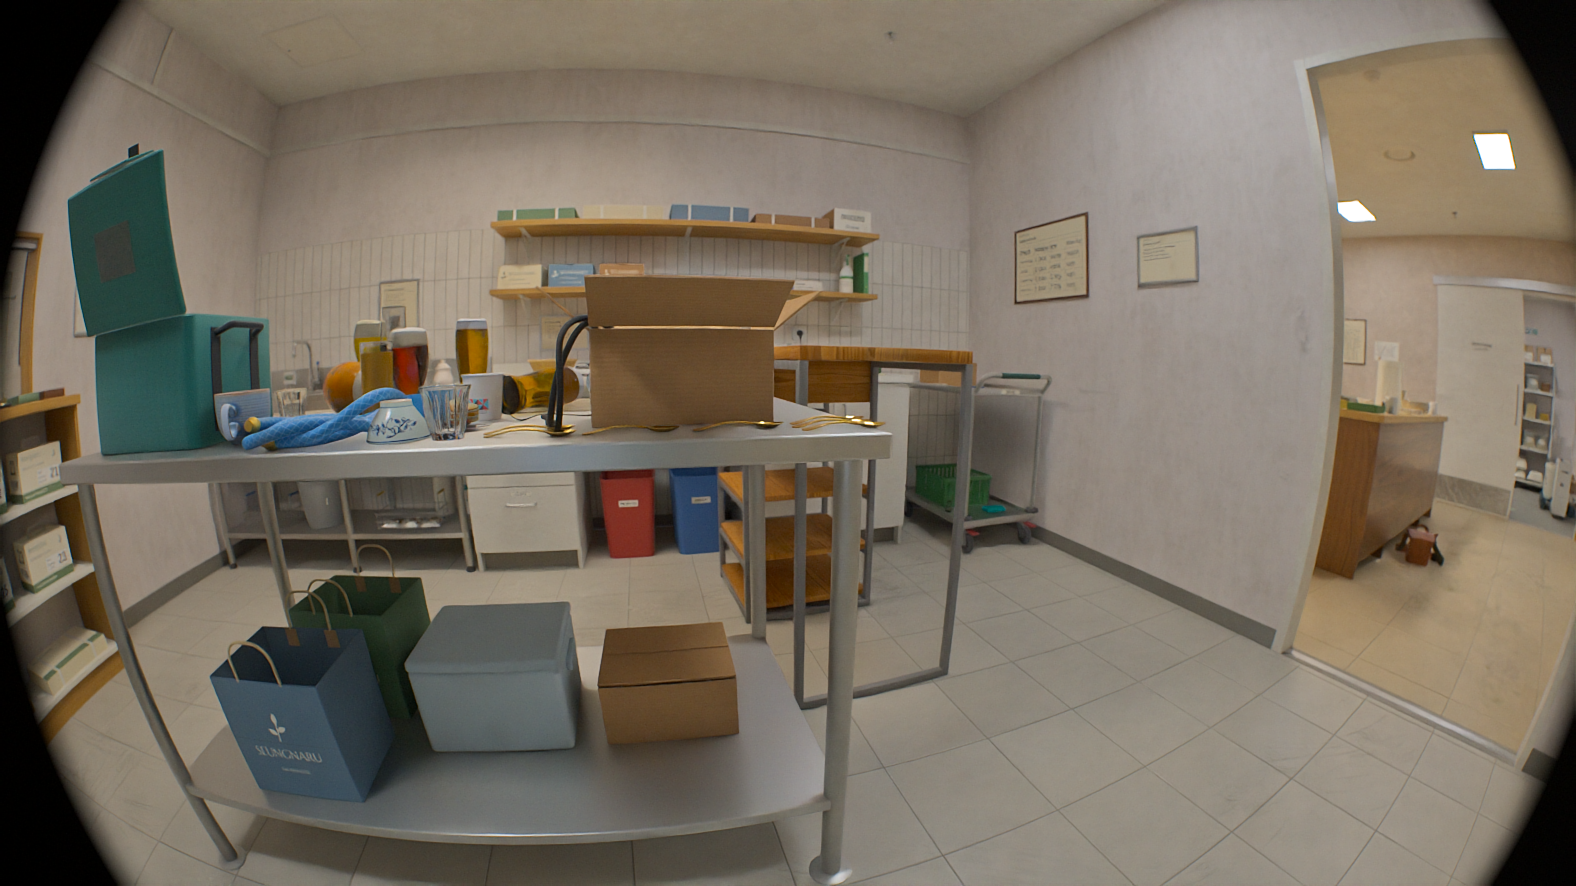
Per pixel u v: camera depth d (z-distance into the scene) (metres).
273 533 0.965
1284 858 0.640
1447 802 0.491
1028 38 2.125
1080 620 1.866
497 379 0.802
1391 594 1.616
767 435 0.656
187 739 0.716
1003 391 2.545
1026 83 2.561
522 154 2.473
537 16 1.895
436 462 0.537
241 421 0.508
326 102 2.015
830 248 3.060
